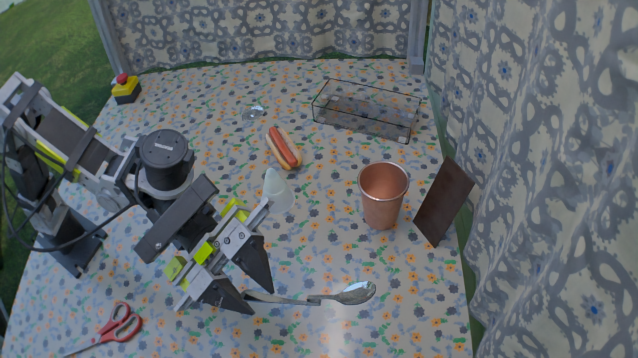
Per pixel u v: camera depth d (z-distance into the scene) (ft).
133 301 1.964
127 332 1.829
